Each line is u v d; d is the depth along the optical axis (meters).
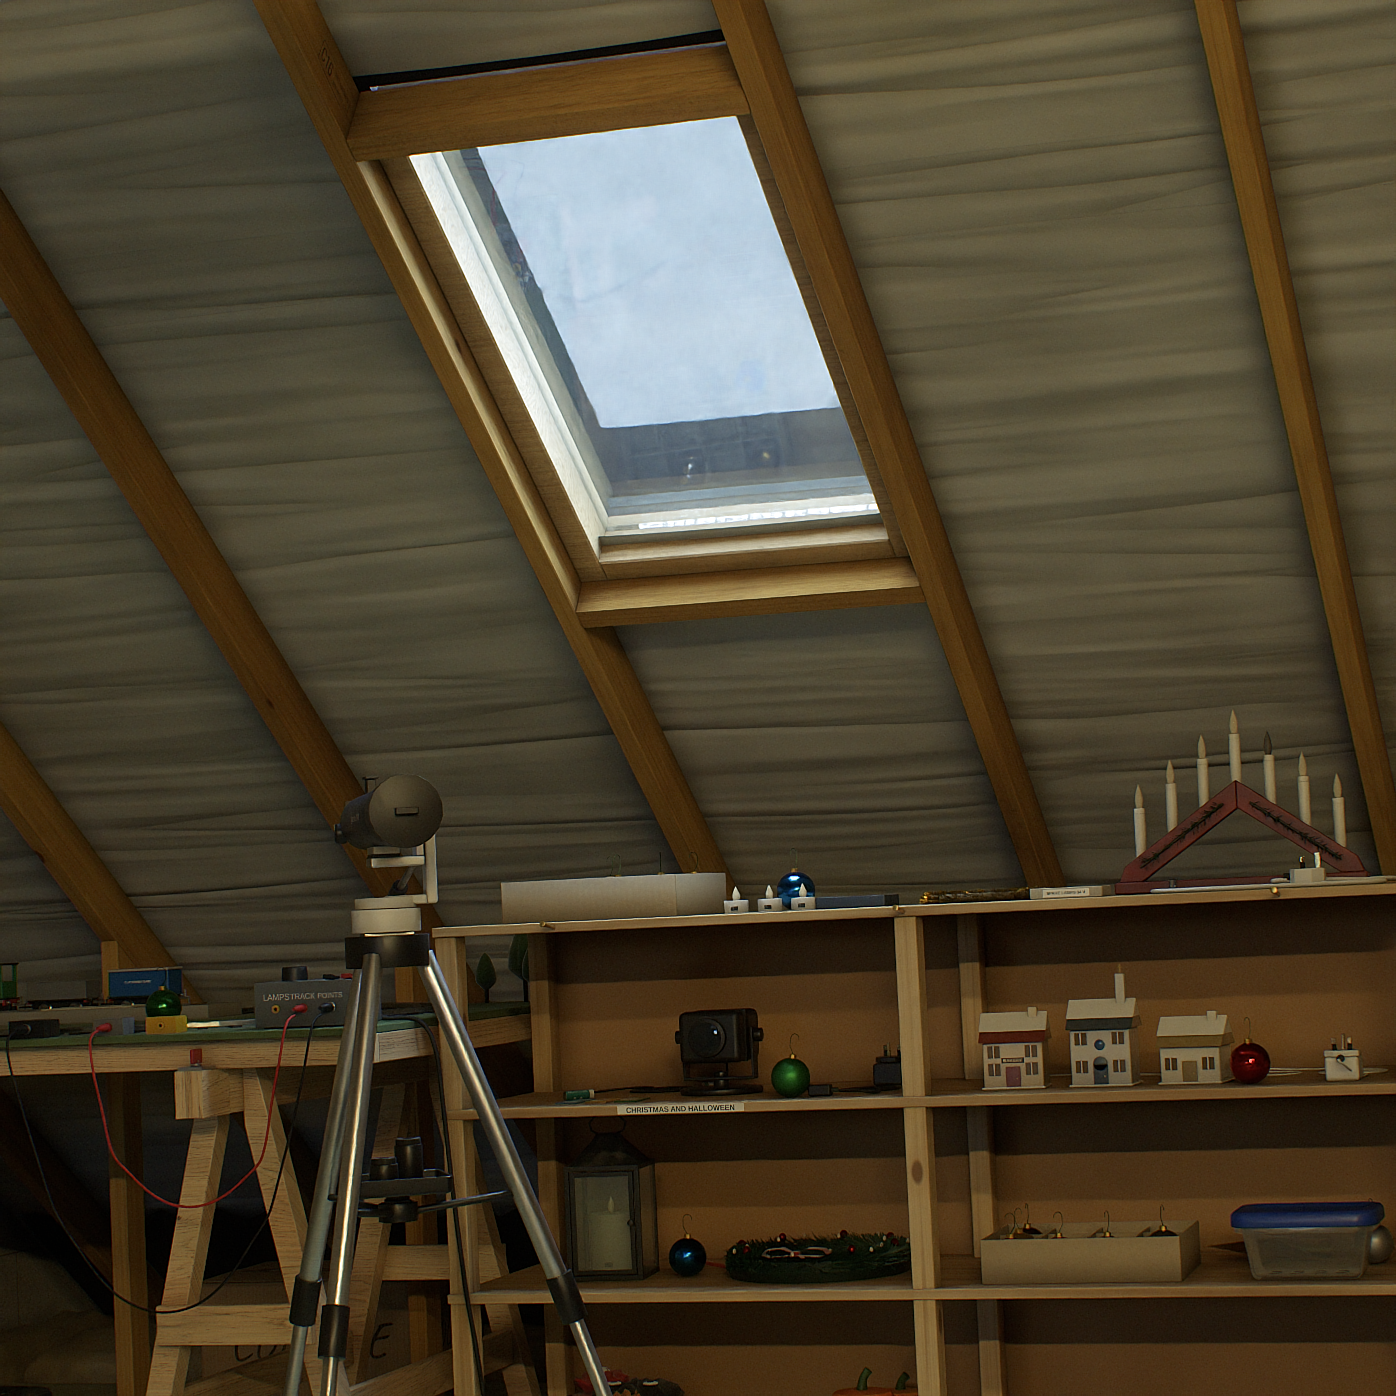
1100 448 4.870
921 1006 4.814
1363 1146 5.040
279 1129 5.038
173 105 4.567
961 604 5.142
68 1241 7.431
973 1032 5.188
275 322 4.894
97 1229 7.281
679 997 5.385
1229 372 4.707
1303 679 5.244
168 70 4.515
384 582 5.359
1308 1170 5.064
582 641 5.262
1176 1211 5.123
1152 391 4.758
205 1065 4.944
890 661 5.348
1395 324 4.584
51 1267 7.549
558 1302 4.251
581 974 5.438
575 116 4.351
